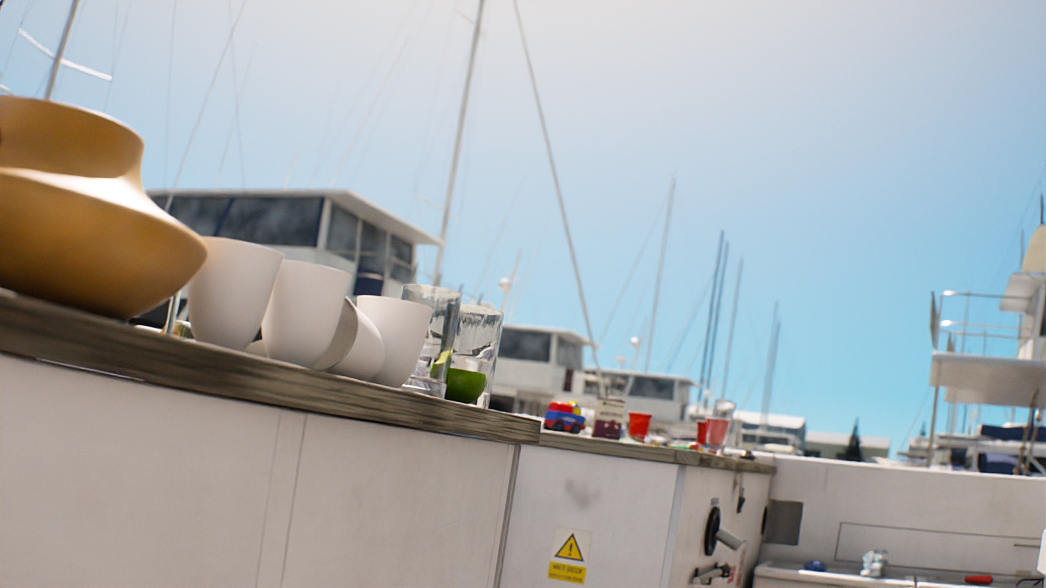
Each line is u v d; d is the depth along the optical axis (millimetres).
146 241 617
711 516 2377
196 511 670
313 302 849
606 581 2100
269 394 721
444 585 1049
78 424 562
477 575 1128
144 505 619
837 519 3264
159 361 609
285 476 770
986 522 3058
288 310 844
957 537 3086
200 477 673
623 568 2093
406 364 1004
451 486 1049
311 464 804
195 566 669
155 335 604
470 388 1113
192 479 665
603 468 2159
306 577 803
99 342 558
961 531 3086
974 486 3103
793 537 3491
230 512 706
